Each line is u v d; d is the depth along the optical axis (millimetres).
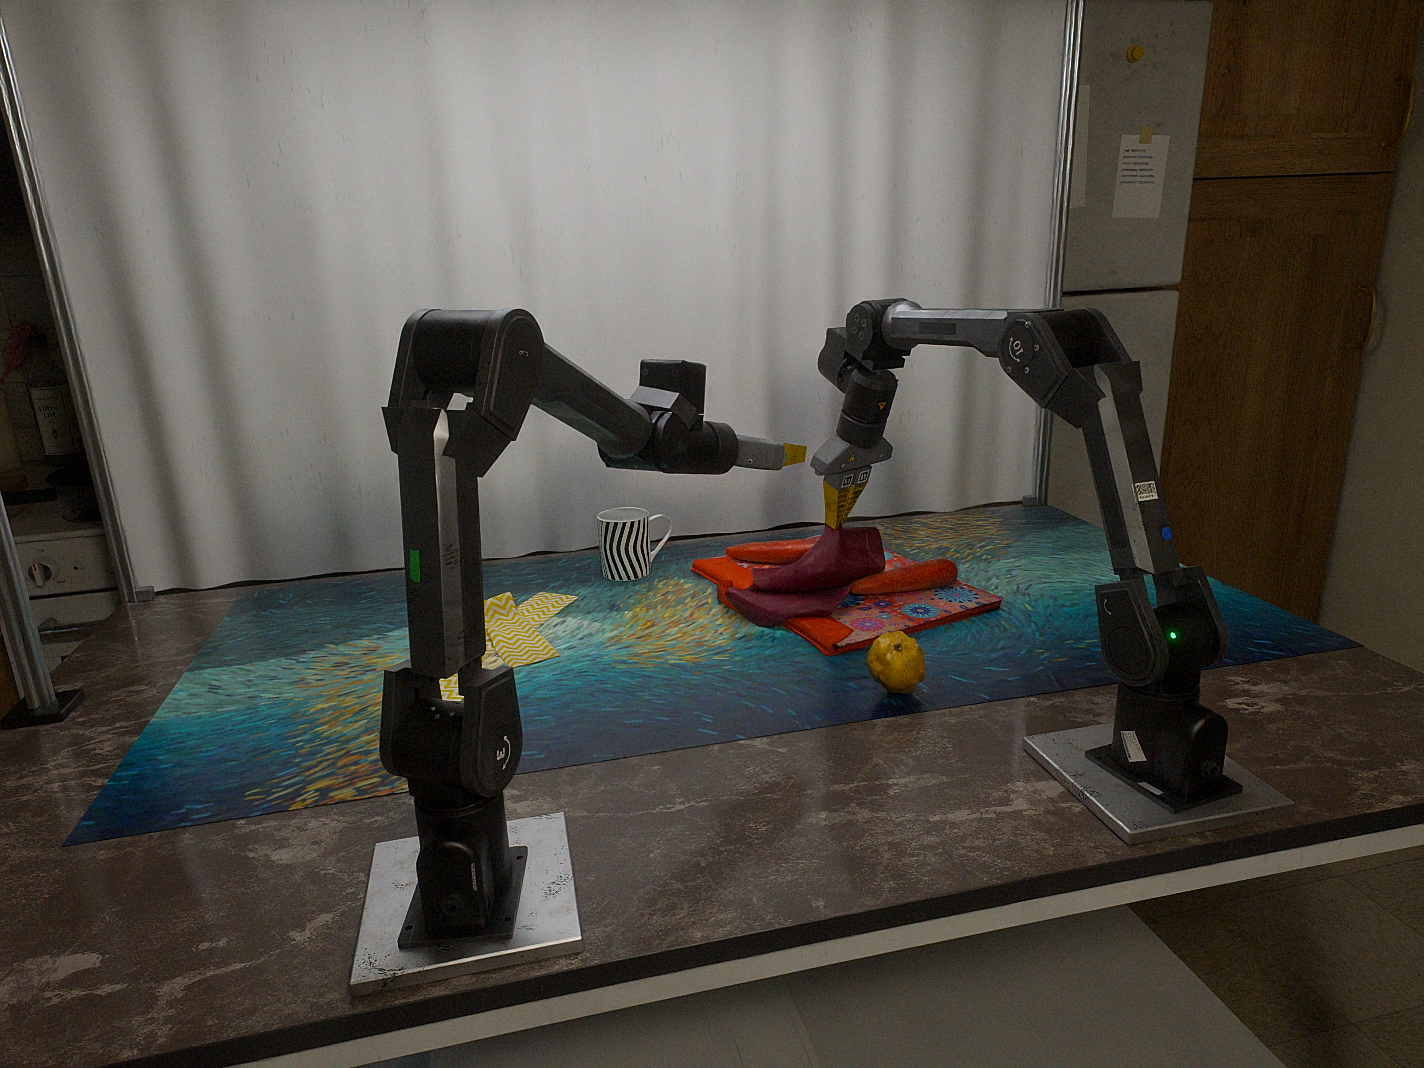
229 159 1285
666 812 821
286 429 1396
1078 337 840
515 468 1482
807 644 1146
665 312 1482
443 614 634
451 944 656
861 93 1456
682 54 1373
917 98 1477
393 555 1478
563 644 1172
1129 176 1683
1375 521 2149
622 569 1377
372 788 874
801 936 688
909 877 727
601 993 673
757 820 805
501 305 1413
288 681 1100
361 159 1317
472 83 1322
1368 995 1657
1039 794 828
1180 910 1870
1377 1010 1626
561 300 1427
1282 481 2159
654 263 1456
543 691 1050
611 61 1354
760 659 1110
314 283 1343
